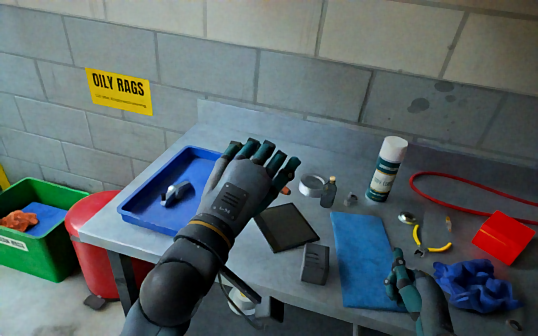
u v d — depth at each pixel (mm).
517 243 801
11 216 1674
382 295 705
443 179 1151
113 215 838
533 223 979
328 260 722
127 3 1163
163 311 300
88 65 1348
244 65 1172
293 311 1413
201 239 339
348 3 982
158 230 797
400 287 497
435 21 949
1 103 1606
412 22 965
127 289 954
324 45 1064
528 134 1047
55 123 1581
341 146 1219
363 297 696
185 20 1141
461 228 937
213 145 1184
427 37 976
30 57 1408
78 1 1209
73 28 1274
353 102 1140
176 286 306
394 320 670
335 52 1066
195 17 1127
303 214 917
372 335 1354
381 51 1029
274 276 731
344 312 684
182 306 305
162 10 1143
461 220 968
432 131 1122
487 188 1115
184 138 1204
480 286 722
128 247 765
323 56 1083
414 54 1009
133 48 1252
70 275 1696
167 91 1316
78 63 1356
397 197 1032
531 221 981
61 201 1821
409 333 665
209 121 1314
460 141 1116
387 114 1132
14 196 1740
